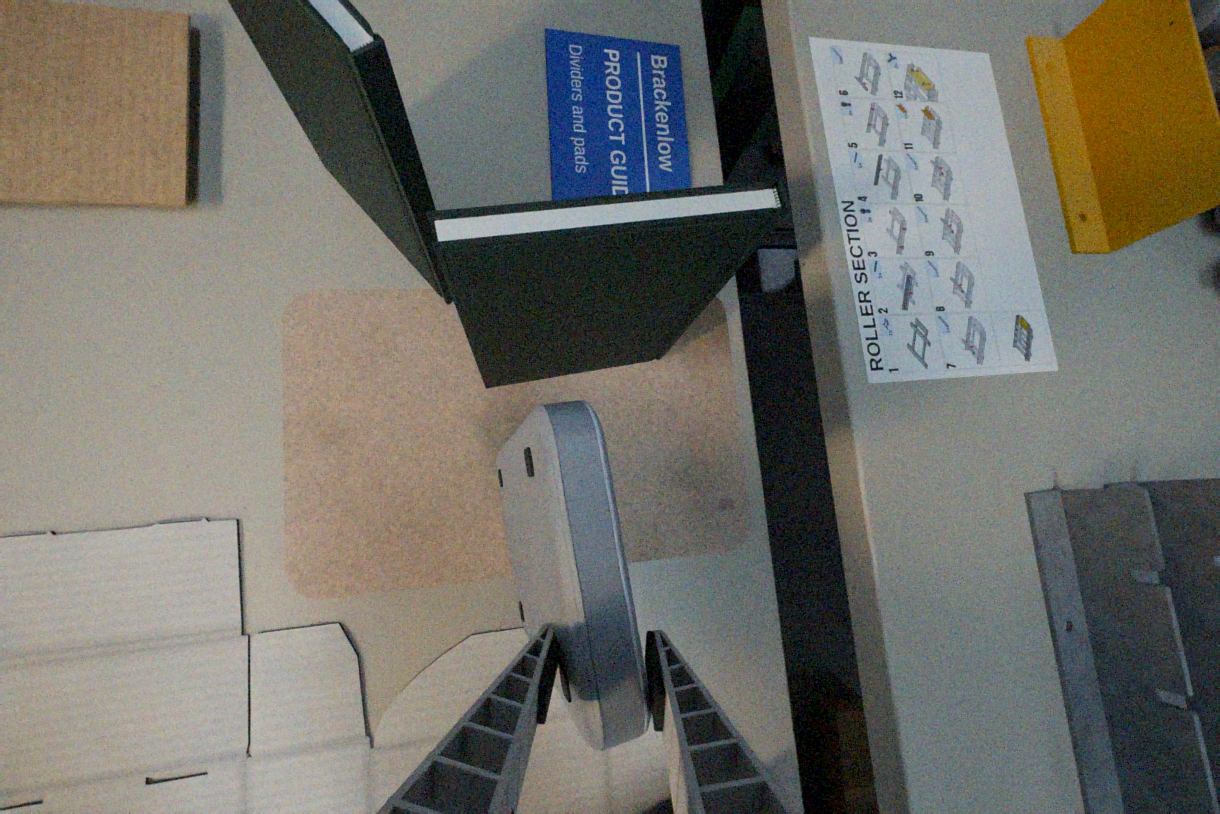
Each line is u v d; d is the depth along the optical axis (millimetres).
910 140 369
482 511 368
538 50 433
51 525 319
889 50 377
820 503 1082
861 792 939
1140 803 312
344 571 345
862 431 328
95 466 328
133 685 314
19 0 343
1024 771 316
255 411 351
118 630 316
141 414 337
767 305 1125
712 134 455
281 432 352
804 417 1103
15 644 305
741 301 1136
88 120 341
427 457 366
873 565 317
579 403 118
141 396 339
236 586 332
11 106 333
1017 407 355
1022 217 379
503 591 366
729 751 86
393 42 408
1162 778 300
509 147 415
